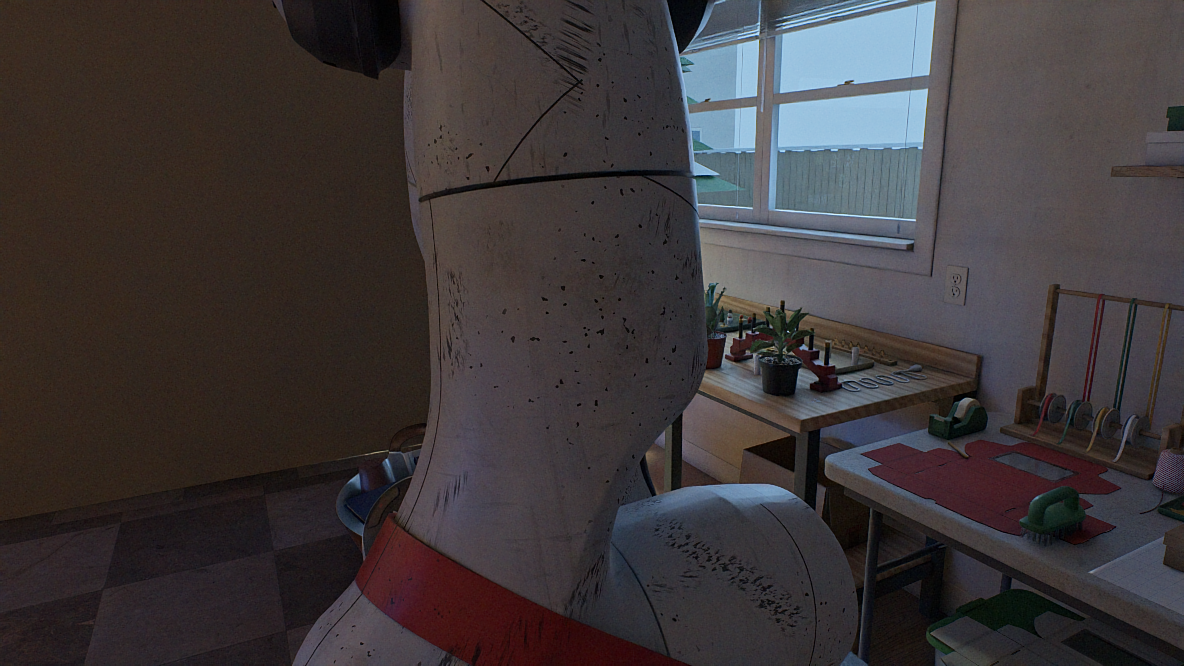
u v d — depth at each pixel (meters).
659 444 3.786
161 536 1.124
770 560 0.306
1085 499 1.526
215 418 1.298
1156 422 1.777
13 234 1.117
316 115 1.271
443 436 0.266
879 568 1.746
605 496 0.248
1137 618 1.177
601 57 0.242
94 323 1.187
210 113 1.200
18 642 0.879
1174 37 1.650
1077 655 1.663
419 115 0.264
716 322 2.284
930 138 2.205
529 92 0.238
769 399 1.999
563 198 0.241
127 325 1.209
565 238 0.242
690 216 0.271
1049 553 1.323
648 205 0.251
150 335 1.226
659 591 0.281
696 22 0.360
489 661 0.236
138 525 1.160
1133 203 1.762
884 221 2.482
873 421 2.541
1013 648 1.689
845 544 2.336
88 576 1.018
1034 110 1.936
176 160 1.192
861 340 2.507
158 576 1.015
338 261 1.336
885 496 1.595
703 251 3.267
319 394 1.370
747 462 2.518
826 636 0.312
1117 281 1.813
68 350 1.179
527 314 0.246
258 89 1.223
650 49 0.254
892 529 2.466
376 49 0.332
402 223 1.374
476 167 0.246
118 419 1.231
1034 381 2.027
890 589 2.229
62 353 1.176
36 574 1.025
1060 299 1.938
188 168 1.202
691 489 0.346
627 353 0.250
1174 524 1.419
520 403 0.249
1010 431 1.871
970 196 2.124
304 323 1.332
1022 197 1.992
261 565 1.038
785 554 0.312
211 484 1.310
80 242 1.157
